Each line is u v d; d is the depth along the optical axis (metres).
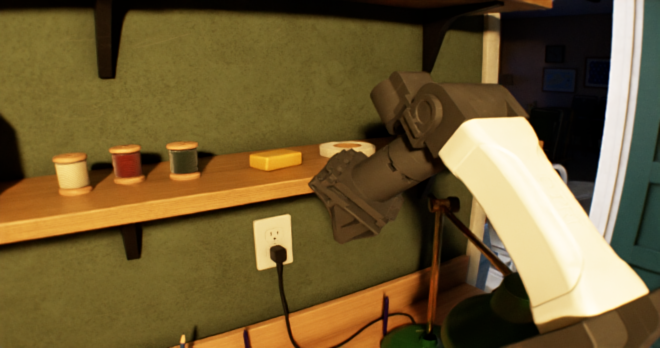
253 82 0.673
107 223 0.403
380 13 0.771
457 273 1.041
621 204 1.630
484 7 0.701
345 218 0.494
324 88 0.746
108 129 0.571
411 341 0.781
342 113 0.779
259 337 0.758
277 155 0.560
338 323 0.858
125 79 0.568
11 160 0.509
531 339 0.249
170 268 0.669
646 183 1.530
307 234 0.801
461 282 1.062
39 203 0.411
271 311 0.799
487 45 0.933
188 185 0.486
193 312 0.709
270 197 0.497
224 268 0.723
